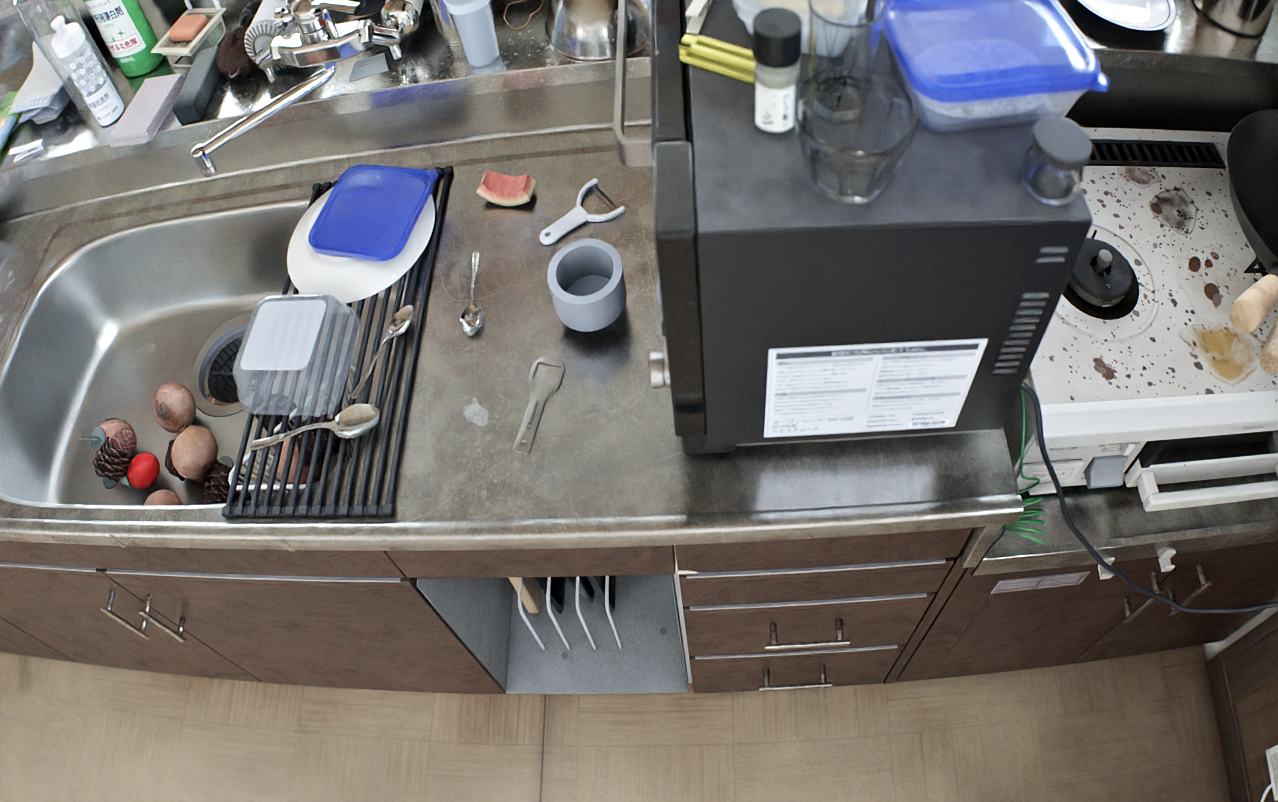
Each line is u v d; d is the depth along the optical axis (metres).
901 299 0.682
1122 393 0.871
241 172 1.252
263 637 1.339
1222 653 1.402
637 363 0.980
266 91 1.176
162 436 1.243
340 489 0.938
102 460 1.124
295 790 1.566
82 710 1.686
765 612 1.151
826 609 1.143
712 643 1.266
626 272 1.053
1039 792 1.404
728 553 0.984
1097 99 1.101
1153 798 1.353
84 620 1.367
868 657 1.339
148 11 1.300
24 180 1.231
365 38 1.082
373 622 1.231
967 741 1.476
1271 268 0.801
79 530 0.941
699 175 0.658
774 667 1.376
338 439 1.038
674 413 0.831
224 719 1.656
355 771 1.579
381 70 1.153
